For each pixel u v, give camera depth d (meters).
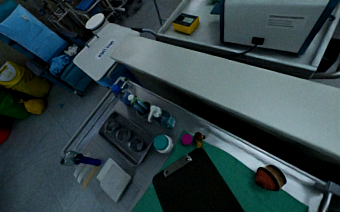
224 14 0.526
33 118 2.497
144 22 2.625
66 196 1.634
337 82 1.234
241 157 0.473
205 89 0.512
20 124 2.551
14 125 2.600
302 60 0.511
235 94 0.468
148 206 0.501
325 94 0.386
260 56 0.539
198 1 0.856
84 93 2.323
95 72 0.970
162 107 0.657
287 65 0.498
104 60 0.995
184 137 0.522
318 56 0.471
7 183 2.033
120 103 0.754
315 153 0.440
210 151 0.510
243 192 0.432
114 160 0.623
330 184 0.341
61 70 1.929
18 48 1.934
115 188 0.546
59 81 1.947
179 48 0.642
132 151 0.566
